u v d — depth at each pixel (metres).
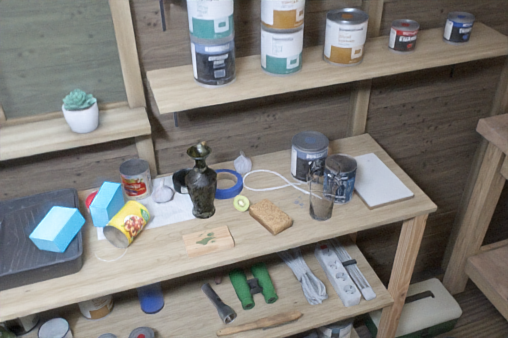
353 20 1.263
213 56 1.177
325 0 1.400
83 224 1.345
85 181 1.496
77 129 1.244
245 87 1.230
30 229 1.277
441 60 1.345
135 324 1.569
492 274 2.048
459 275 2.191
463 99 1.802
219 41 1.167
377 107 1.693
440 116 1.815
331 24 1.270
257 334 1.536
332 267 1.729
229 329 1.505
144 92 1.388
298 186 1.466
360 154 1.591
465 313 2.192
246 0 1.327
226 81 1.229
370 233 2.089
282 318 1.539
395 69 1.312
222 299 1.643
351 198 1.414
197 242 1.265
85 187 1.508
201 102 1.184
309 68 1.310
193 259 1.242
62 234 1.179
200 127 1.514
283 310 1.606
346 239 1.856
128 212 1.268
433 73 1.684
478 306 2.221
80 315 1.597
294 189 1.455
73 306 1.625
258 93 1.221
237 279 1.643
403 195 1.402
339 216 1.362
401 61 1.339
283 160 1.569
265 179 1.493
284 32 1.200
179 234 1.312
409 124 1.789
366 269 1.739
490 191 1.897
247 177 1.502
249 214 1.365
